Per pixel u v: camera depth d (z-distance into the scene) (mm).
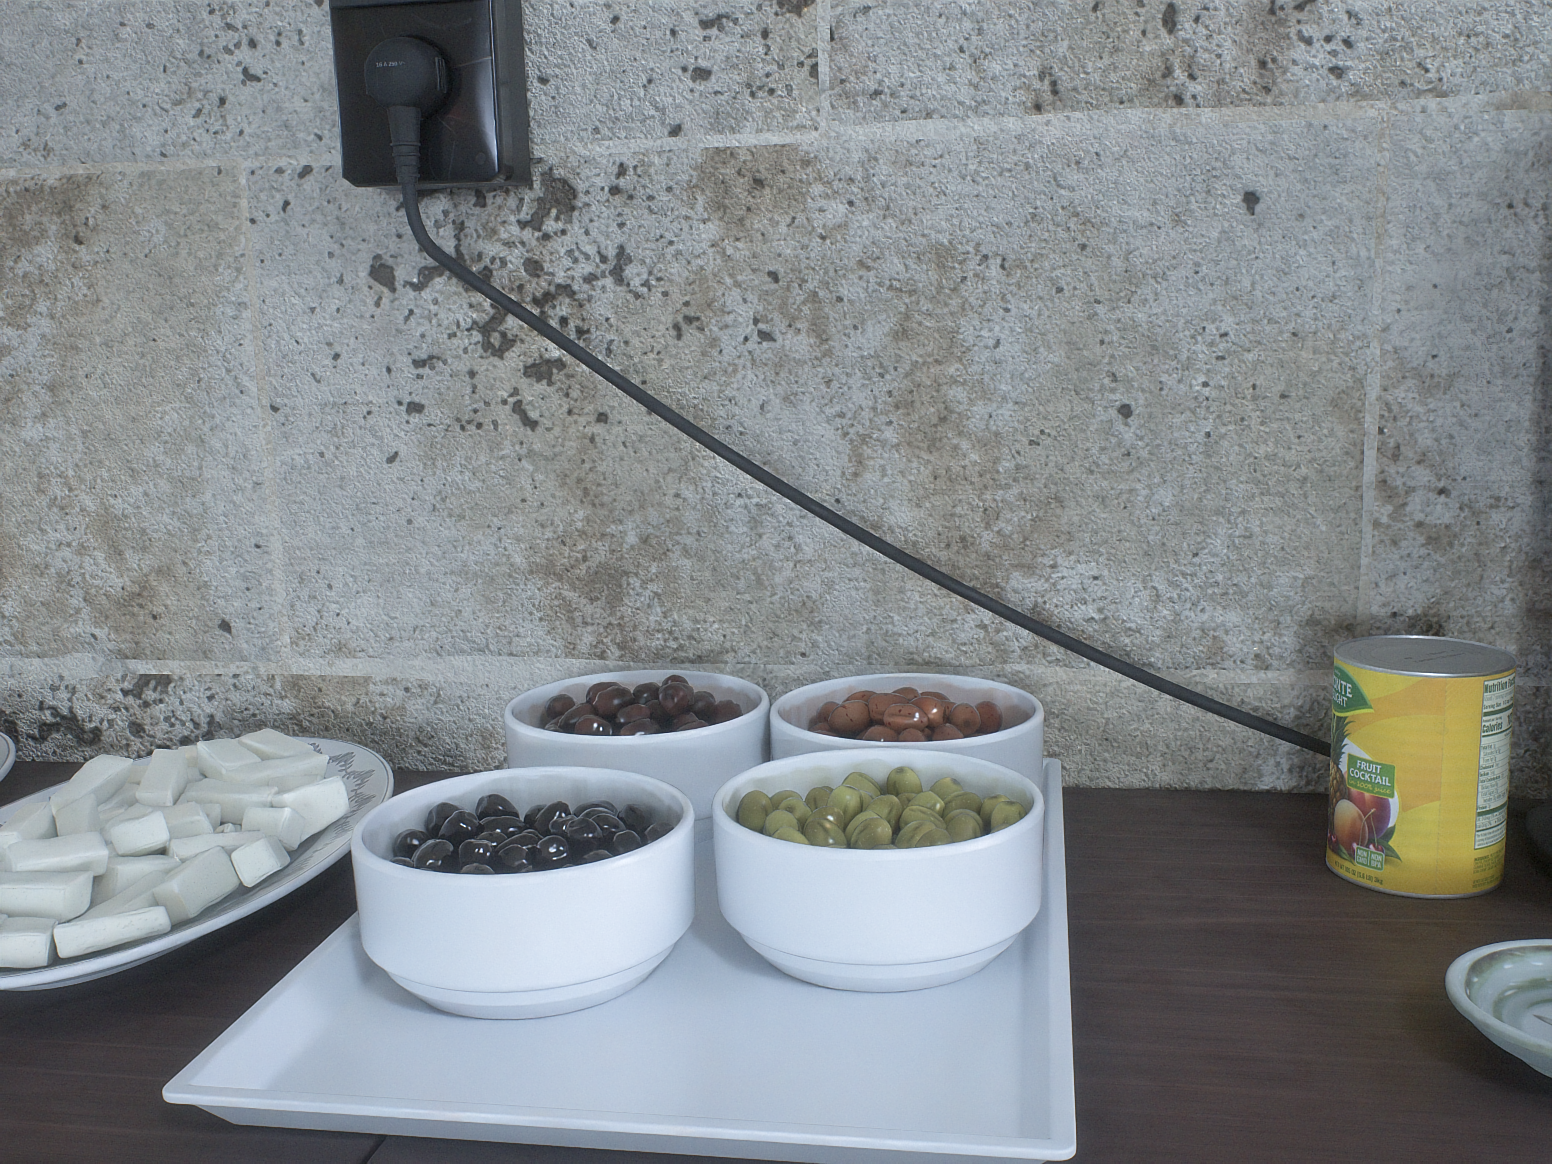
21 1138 515
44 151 883
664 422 853
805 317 829
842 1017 574
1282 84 769
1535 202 759
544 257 847
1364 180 771
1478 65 753
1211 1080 530
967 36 791
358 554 898
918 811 631
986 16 788
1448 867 676
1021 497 827
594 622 882
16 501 926
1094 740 845
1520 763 810
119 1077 554
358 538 896
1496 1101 512
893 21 793
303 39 846
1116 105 786
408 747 917
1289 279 785
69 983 630
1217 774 838
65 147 881
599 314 847
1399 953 626
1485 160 759
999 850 580
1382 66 760
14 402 914
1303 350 790
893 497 839
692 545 864
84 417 909
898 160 806
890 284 818
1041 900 621
